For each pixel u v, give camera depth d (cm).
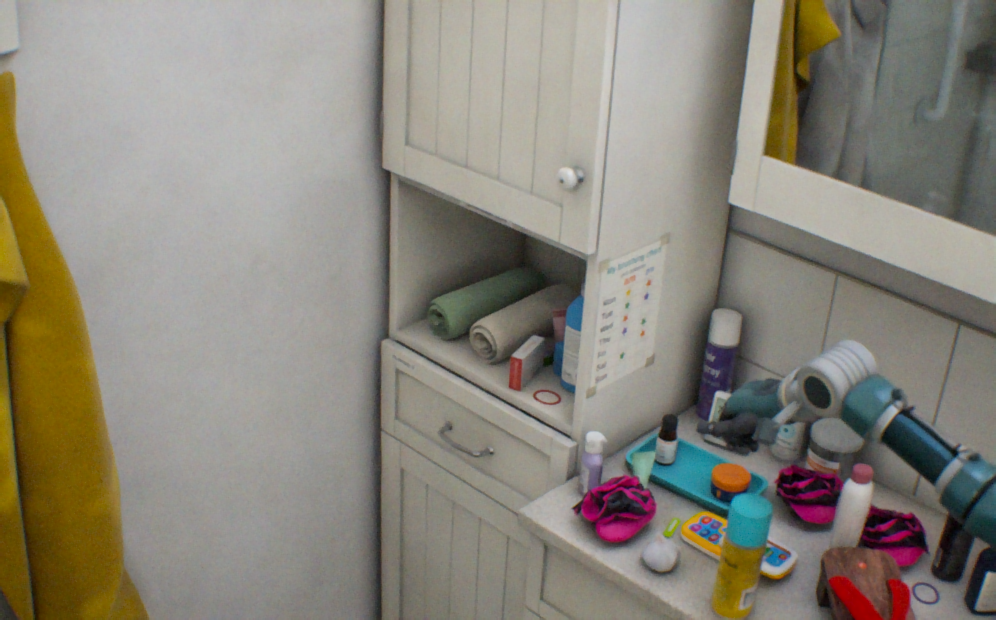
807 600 154.4
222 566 195.7
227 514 192.3
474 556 202.3
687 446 183.3
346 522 215.1
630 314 173.5
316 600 216.9
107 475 152.5
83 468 148.9
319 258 186.8
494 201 170.6
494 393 187.0
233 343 180.2
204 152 163.5
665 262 175.5
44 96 142.4
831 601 147.0
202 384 178.6
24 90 140.1
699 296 186.6
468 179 173.1
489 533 197.1
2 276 127.4
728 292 190.1
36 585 156.6
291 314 186.8
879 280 170.2
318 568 214.0
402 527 215.6
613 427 181.9
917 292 166.2
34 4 136.8
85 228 153.9
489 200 171.3
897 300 168.0
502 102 164.5
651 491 175.5
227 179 168.2
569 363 183.0
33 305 138.3
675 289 180.4
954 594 155.8
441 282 204.5
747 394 143.8
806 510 166.9
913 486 175.3
